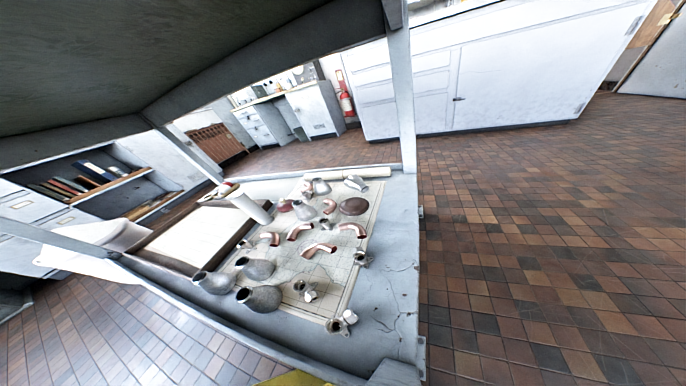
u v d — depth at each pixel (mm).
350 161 1436
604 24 693
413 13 1369
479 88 1068
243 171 2021
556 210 575
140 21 189
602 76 851
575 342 300
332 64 1878
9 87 215
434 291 467
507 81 994
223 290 324
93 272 594
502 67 943
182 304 299
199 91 480
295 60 362
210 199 806
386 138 1634
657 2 628
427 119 1344
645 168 615
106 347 522
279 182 768
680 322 275
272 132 2451
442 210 729
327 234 418
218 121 2373
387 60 1066
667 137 733
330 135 2315
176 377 409
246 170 2023
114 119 553
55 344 572
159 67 326
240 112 2249
